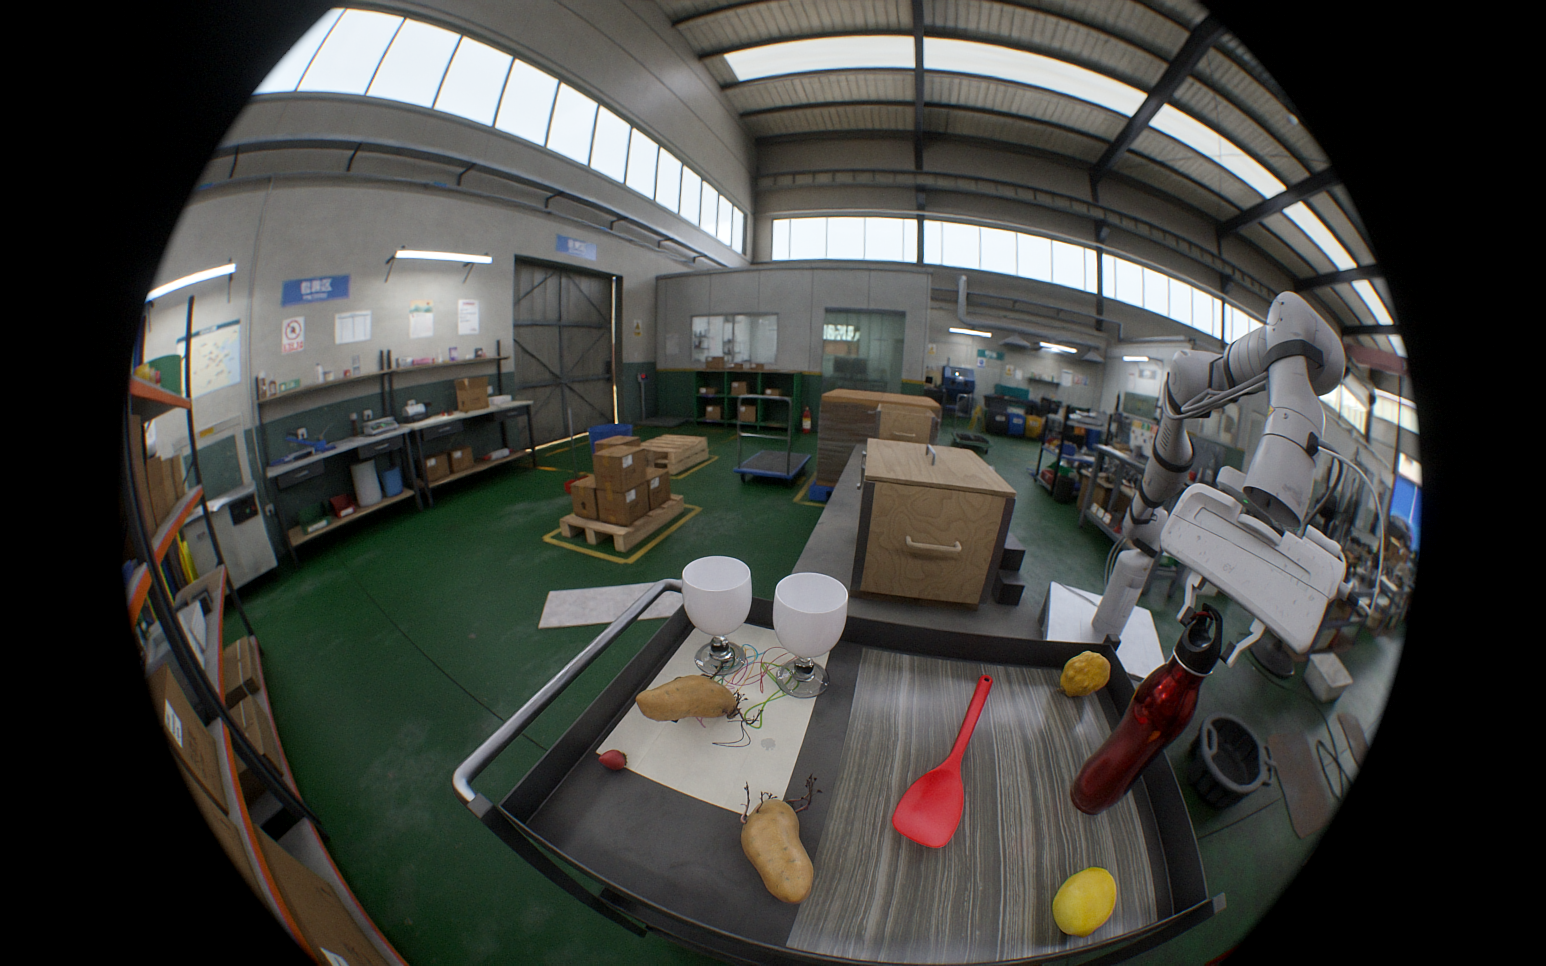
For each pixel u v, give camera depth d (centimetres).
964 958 12.7
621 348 634.3
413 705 98.1
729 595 43.3
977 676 46.5
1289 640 8.3
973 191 807.0
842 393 345.7
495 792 78.8
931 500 82.4
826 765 35.2
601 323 605.1
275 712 51.8
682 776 33.1
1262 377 14.6
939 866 22.4
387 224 198.0
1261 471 13.7
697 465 442.6
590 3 234.0
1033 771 30.2
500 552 225.0
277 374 134.4
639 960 41.9
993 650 48.2
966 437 609.5
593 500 249.1
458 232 285.6
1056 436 752.9
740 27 448.1
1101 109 394.0
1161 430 44.4
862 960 14.7
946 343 1030.9
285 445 156.1
